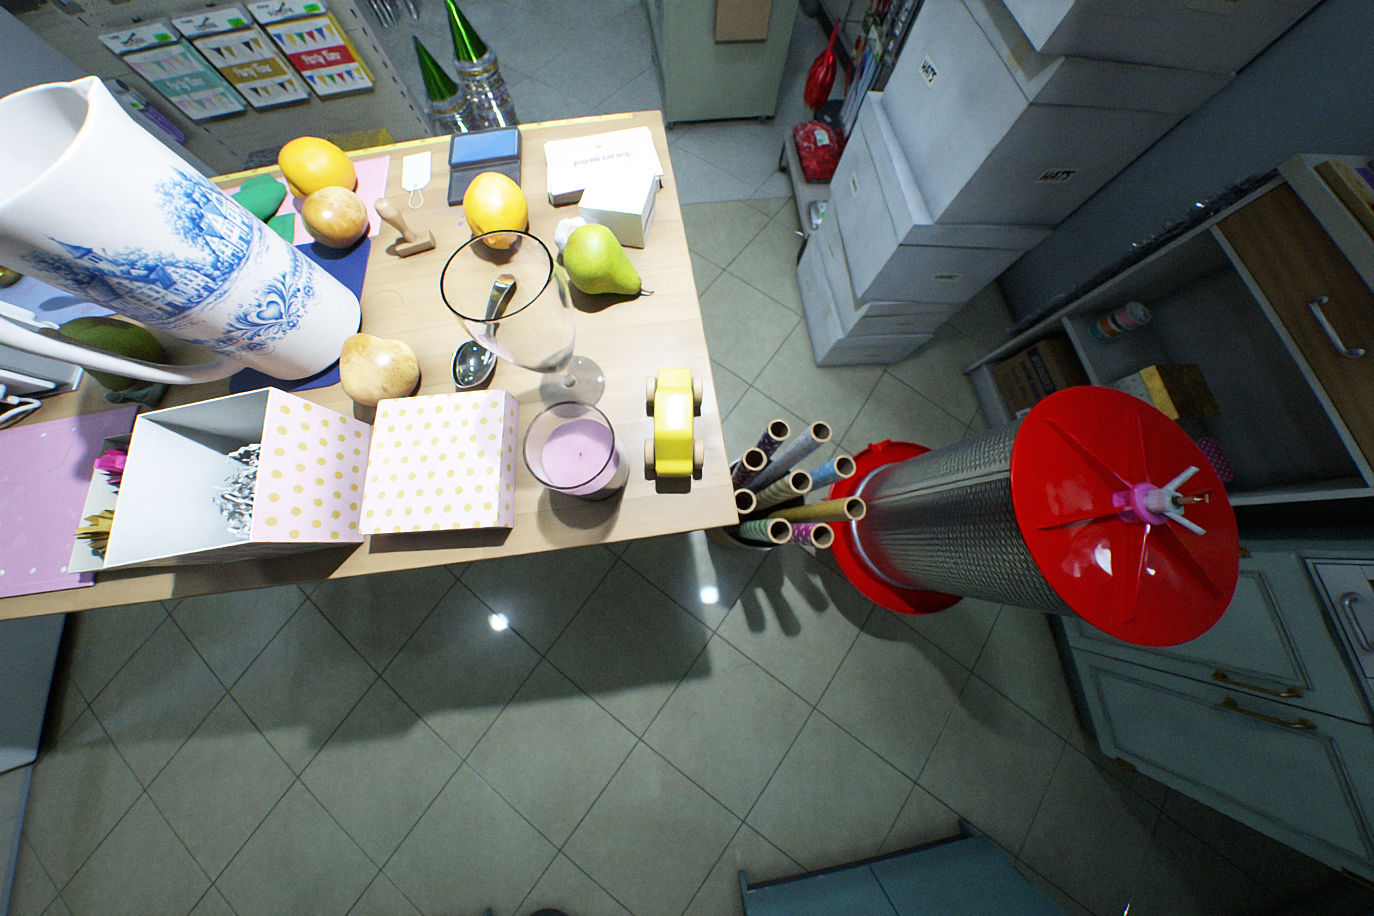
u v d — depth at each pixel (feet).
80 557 0.996
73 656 3.503
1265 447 2.603
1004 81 1.725
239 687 3.485
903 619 3.787
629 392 1.228
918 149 2.417
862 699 3.579
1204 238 2.288
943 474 1.917
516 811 3.275
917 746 3.462
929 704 3.566
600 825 3.257
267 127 4.244
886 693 3.594
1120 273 2.872
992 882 2.571
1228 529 1.337
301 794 3.248
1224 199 2.128
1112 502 1.361
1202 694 2.415
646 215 1.304
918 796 3.341
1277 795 2.035
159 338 1.275
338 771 3.314
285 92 3.805
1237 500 2.232
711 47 4.580
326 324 1.130
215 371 1.043
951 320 4.793
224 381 1.227
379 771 3.328
